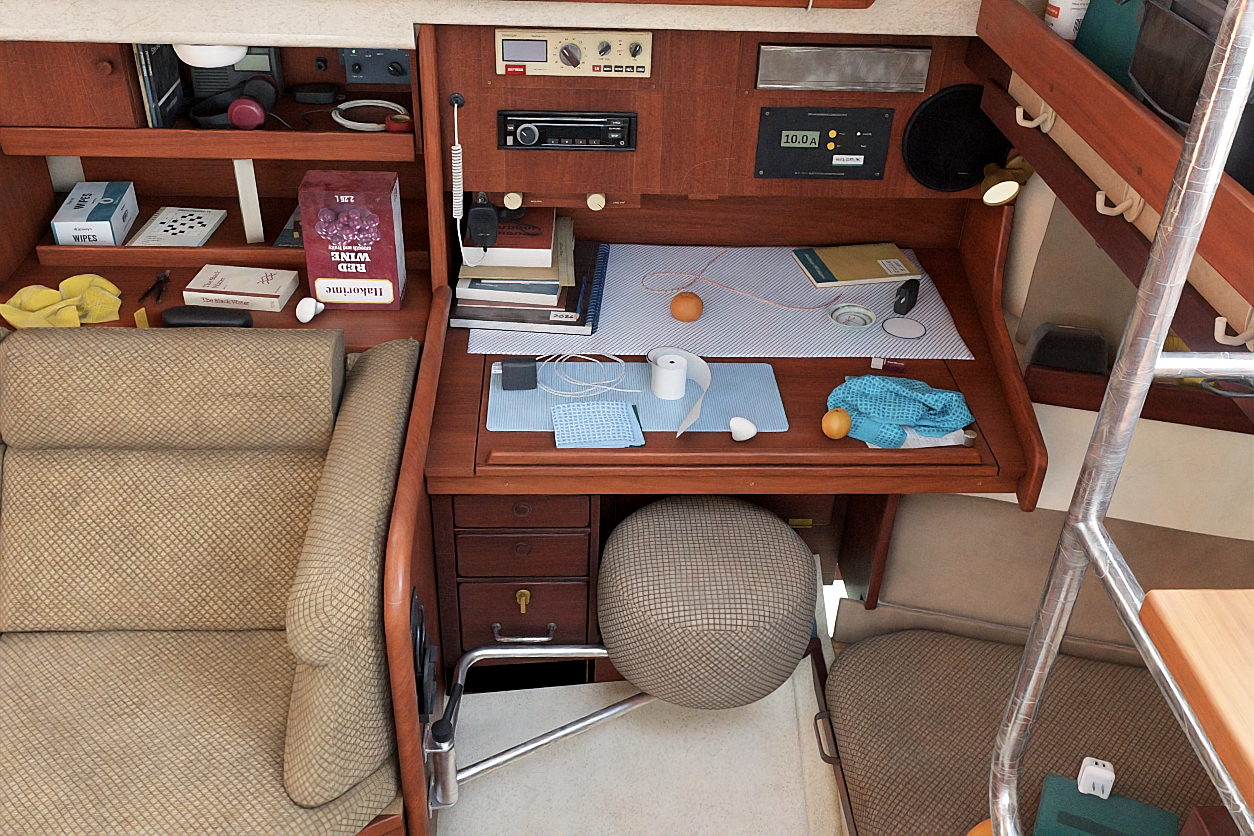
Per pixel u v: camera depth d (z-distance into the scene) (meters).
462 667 2.058
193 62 1.836
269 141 2.148
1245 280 1.110
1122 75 1.560
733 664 1.882
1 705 1.808
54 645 1.919
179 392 1.933
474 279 2.269
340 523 1.678
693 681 1.901
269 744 1.765
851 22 1.822
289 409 1.946
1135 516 2.047
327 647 1.588
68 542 1.943
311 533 1.694
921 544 2.108
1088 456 1.031
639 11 1.795
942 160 2.164
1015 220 2.239
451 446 1.899
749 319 2.280
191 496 1.968
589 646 2.110
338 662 1.607
